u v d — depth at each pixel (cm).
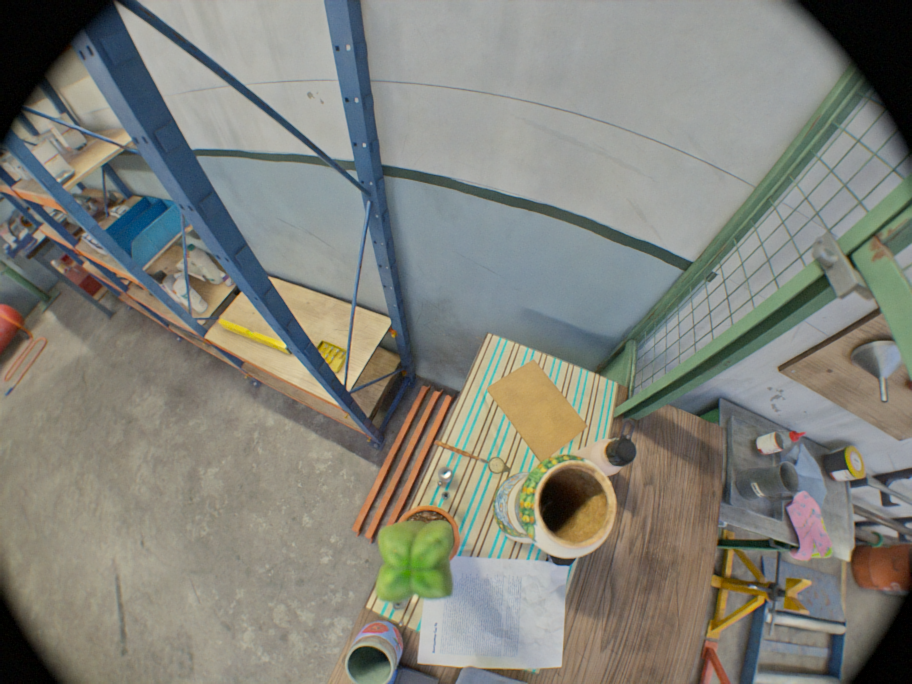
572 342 96.8
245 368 149.2
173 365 173.0
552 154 50.0
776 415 78.3
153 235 86.4
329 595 121.4
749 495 66.3
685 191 44.2
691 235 50.4
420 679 41.2
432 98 48.1
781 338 56.8
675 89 31.9
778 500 62.2
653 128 38.3
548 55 35.4
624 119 39.2
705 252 50.7
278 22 39.3
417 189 69.1
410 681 40.9
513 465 60.7
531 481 36.7
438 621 46.5
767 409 78.4
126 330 185.2
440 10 33.7
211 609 110.9
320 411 150.0
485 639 45.1
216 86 54.9
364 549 132.9
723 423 79.9
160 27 16.3
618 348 86.9
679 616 45.9
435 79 44.6
